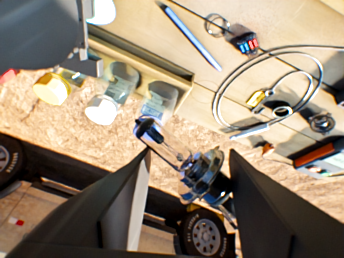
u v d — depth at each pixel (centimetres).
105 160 242.0
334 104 35.9
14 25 7.0
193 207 294.9
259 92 37.5
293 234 5.6
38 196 226.6
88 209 6.6
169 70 37.6
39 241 5.3
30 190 227.2
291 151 49.6
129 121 162.1
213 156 11.4
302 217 6.2
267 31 28.9
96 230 6.1
